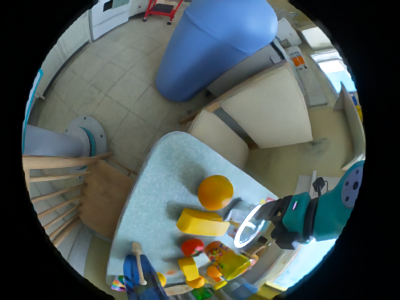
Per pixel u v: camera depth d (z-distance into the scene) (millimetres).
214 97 1180
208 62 457
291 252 194
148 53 843
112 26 474
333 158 233
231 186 172
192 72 557
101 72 634
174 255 178
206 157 224
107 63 649
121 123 767
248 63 555
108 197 350
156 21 832
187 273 144
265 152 768
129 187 401
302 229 57
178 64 524
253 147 655
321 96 351
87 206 285
